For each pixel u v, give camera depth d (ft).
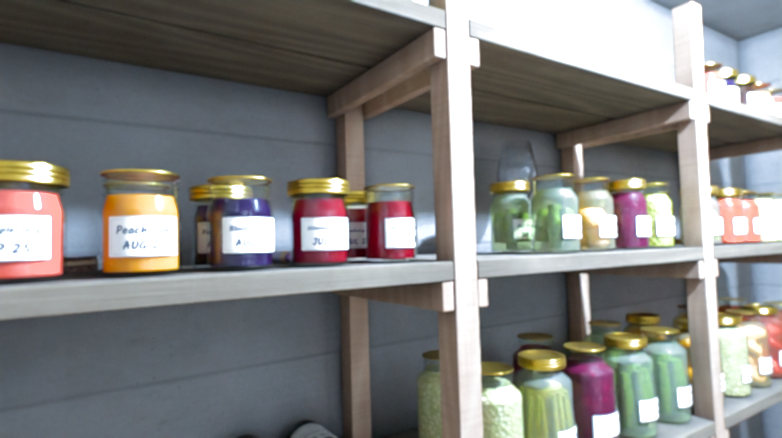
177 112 2.358
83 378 2.091
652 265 3.282
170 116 2.339
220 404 2.397
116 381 2.158
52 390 2.030
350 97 2.536
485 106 3.086
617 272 3.496
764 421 5.843
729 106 3.377
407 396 3.021
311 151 2.744
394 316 2.999
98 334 2.129
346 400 2.709
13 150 2.001
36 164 1.275
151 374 2.235
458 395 1.889
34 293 1.165
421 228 3.154
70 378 2.066
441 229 1.979
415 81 2.354
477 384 1.940
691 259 2.969
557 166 3.973
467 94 1.996
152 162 2.284
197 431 2.332
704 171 3.124
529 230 2.770
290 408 2.595
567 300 3.951
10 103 2.005
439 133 1.991
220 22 1.844
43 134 2.059
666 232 3.024
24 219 1.252
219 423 2.390
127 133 2.233
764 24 5.604
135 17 1.804
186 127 2.377
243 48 2.090
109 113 2.198
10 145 1.997
